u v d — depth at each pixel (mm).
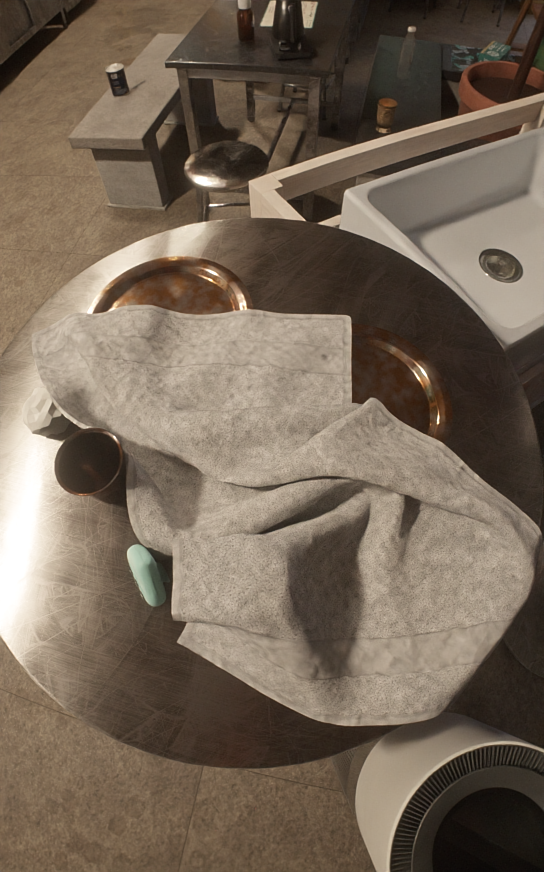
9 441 502
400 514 435
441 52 1932
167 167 2223
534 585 1335
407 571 433
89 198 2144
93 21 3165
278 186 841
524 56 1490
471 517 429
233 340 530
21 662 406
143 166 1855
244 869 1072
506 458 482
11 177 2271
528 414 503
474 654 397
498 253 993
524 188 1078
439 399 500
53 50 2963
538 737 1184
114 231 2029
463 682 393
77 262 1956
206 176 1491
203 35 1448
